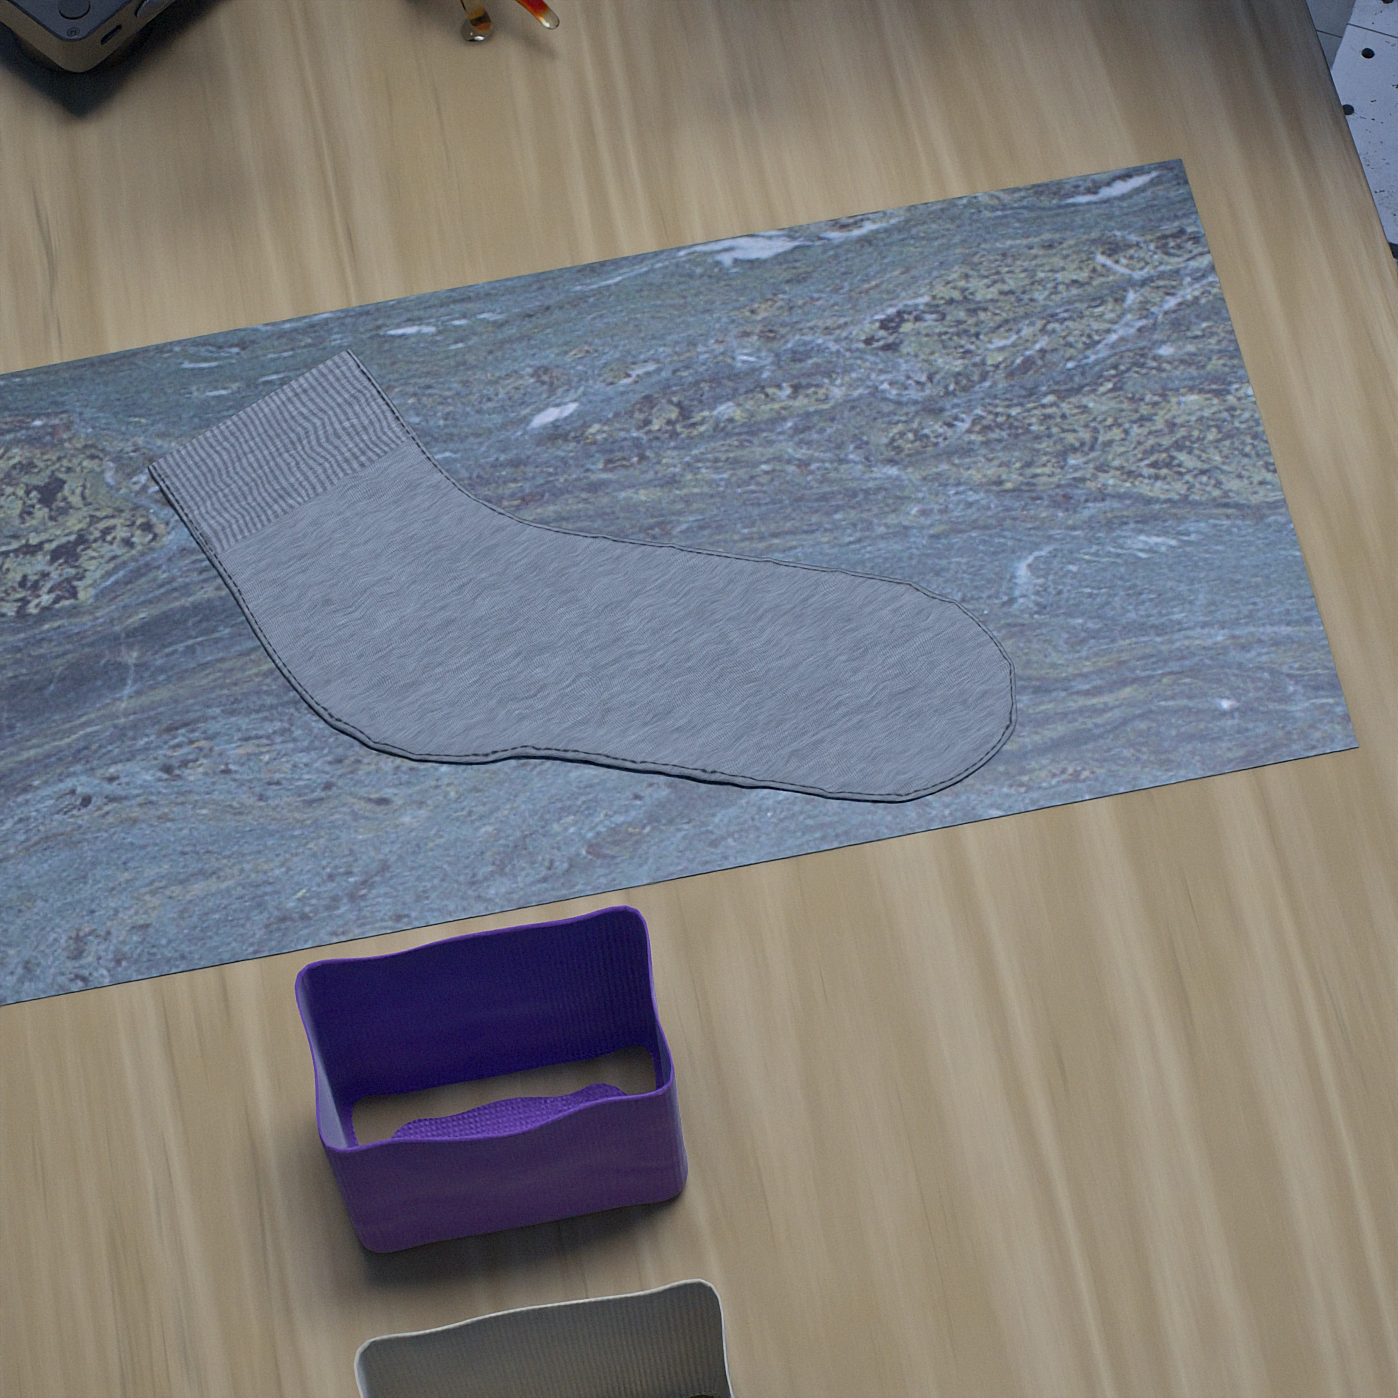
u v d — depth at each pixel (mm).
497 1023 983
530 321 1107
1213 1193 978
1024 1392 956
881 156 1130
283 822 1037
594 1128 920
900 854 1026
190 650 1062
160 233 1128
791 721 1042
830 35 1151
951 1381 958
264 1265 980
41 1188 992
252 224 1128
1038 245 1112
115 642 1065
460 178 1133
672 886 1024
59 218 1133
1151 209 1117
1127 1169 982
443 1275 977
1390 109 1454
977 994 1006
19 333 1114
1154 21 1149
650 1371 941
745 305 1107
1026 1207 979
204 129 1145
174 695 1056
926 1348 962
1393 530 1065
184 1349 970
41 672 1061
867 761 1035
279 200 1132
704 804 1034
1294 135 1128
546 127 1140
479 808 1036
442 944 929
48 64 1152
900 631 1053
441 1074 1000
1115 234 1113
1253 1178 979
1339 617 1053
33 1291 979
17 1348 972
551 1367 925
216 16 1165
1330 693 1042
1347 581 1058
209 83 1153
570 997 971
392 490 1081
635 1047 1004
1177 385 1089
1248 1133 985
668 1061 922
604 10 1159
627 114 1141
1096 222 1115
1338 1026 998
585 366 1099
